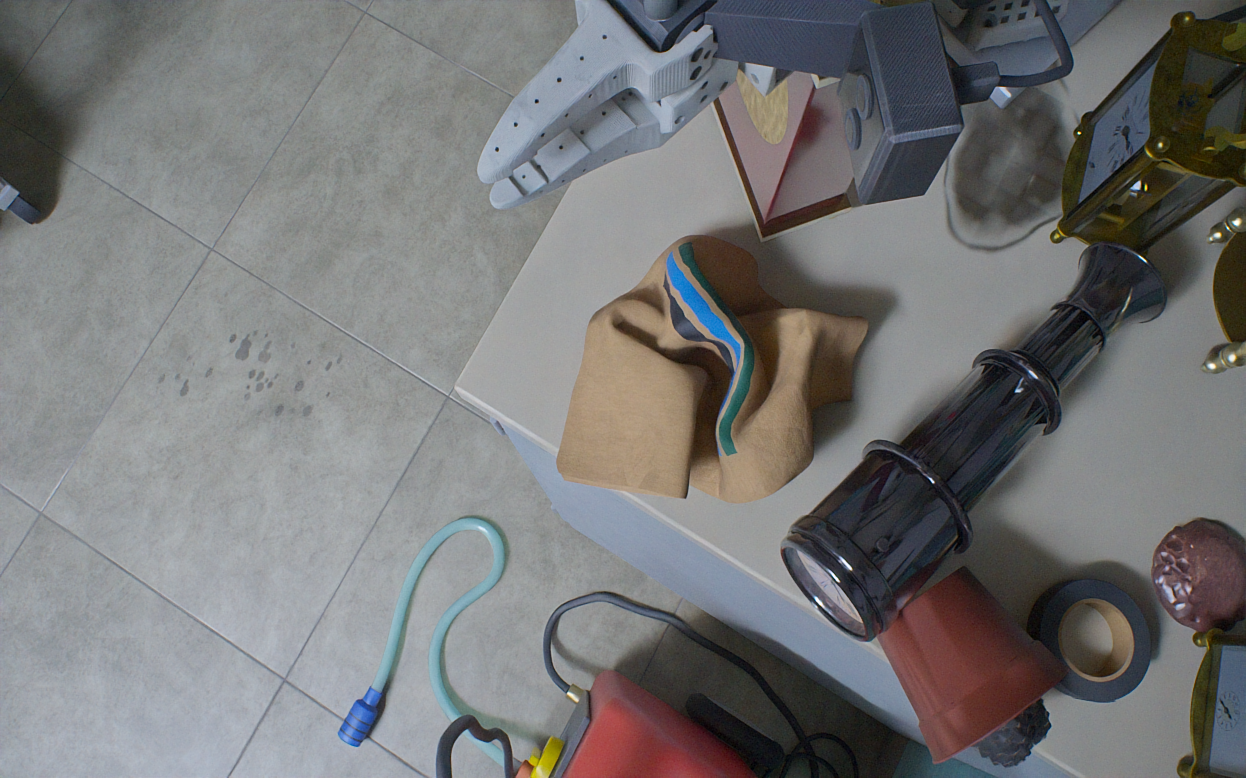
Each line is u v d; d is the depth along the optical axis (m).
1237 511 0.548
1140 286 0.525
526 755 1.346
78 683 1.378
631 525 0.773
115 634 1.391
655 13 0.299
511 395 0.570
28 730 1.366
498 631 1.382
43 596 1.404
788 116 0.464
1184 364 0.567
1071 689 0.512
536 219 1.511
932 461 0.488
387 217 1.516
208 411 1.456
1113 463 0.555
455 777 1.342
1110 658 0.532
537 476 0.908
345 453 1.439
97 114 1.562
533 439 0.570
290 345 1.475
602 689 1.119
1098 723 0.526
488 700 1.363
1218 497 0.550
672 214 0.592
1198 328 0.571
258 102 1.561
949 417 0.501
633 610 1.374
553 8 1.586
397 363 1.467
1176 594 0.531
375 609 1.392
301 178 1.532
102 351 1.479
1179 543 0.537
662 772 0.845
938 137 0.274
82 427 1.455
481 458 1.434
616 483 0.537
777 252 0.585
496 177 0.313
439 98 1.557
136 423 1.455
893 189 0.302
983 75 0.284
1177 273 0.578
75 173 1.541
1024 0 0.580
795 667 1.271
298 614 1.392
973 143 0.597
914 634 0.483
